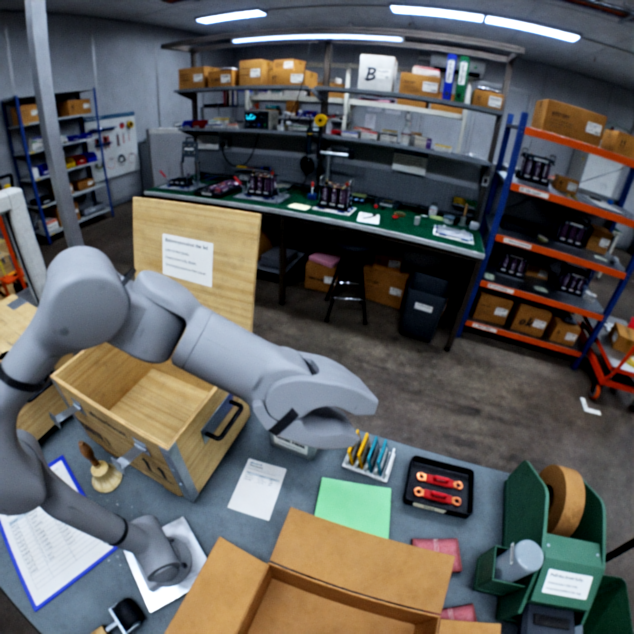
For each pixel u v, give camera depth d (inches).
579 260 72.32
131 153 189.83
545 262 93.00
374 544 18.95
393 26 165.86
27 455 9.88
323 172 108.91
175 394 34.20
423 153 93.02
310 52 227.21
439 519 25.86
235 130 100.76
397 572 17.66
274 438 30.92
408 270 108.85
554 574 16.12
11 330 27.39
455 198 96.07
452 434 68.76
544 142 197.59
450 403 76.52
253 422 34.39
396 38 66.80
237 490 27.68
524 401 76.90
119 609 16.67
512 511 24.07
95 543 21.31
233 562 17.38
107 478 25.53
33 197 138.64
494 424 70.91
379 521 25.52
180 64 200.14
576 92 169.75
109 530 14.18
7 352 8.89
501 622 17.79
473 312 96.36
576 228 75.61
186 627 13.49
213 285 28.27
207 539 23.54
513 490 25.64
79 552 20.34
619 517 47.68
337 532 19.63
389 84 77.96
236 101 112.02
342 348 92.11
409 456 31.66
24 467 9.24
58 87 128.94
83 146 156.35
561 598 15.23
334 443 12.96
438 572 17.34
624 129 165.86
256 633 17.69
